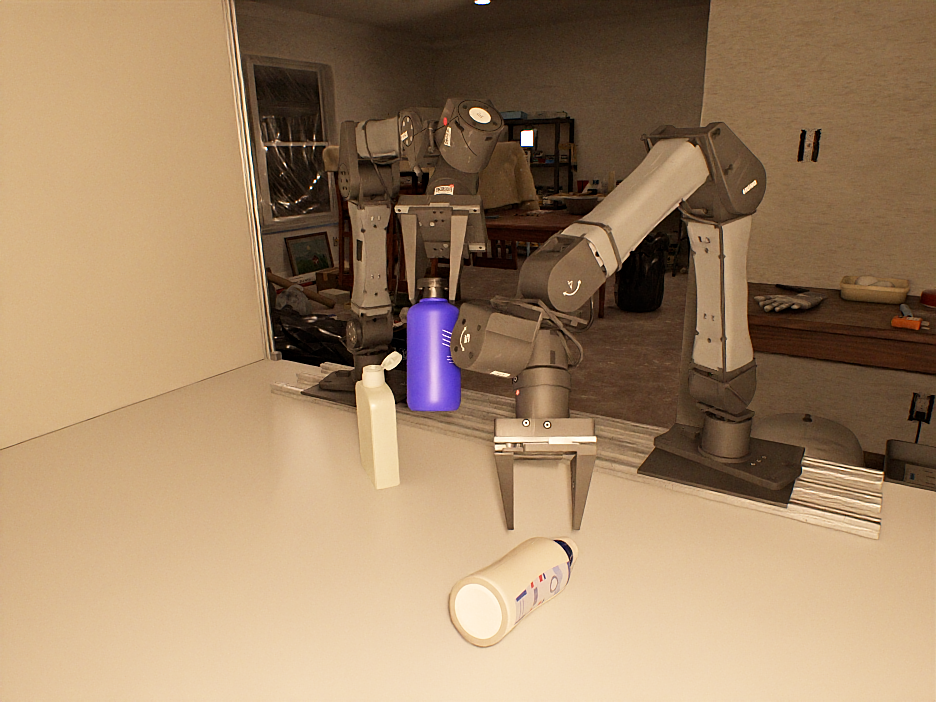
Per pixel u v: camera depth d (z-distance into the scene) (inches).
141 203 47.50
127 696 22.56
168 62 47.69
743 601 26.60
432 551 30.35
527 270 27.20
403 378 49.11
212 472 38.34
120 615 26.55
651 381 140.06
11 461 40.28
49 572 29.41
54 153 42.12
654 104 262.84
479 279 253.46
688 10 244.86
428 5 232.10
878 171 78.48
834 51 77.69
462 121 29.47
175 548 31.00
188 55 48.93
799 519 32.09
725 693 22.17
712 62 84.94
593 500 34.43
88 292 45.21
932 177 75.85
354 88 270.99
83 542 31.64
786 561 29.08
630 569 28.76
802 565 28.78
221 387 52.30
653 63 258.98
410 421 44.08
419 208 29.69
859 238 81.34
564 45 275.93
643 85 263.18
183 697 22.47
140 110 46.45
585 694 22.25
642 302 194.47
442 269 215.04
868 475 34.95
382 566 29.33
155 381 50.48
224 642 24.97
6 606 27.23
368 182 41.75
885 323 67.42
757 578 27.99
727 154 28.16
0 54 38.86
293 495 35.57
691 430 38.27
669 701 21.89
